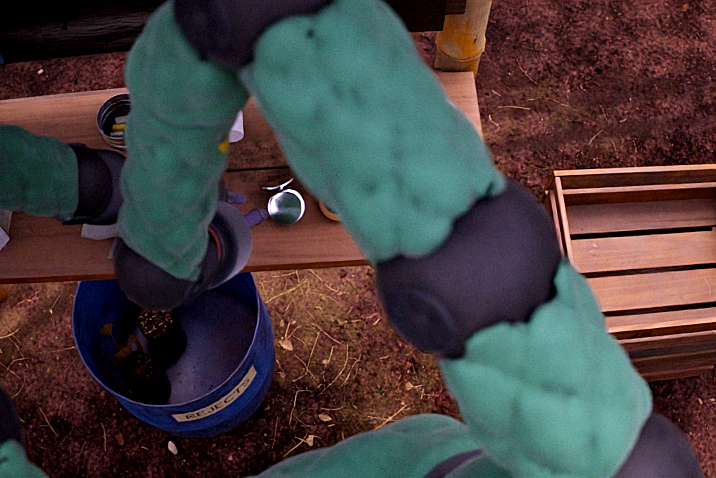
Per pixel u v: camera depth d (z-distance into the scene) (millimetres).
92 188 797
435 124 443
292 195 1153
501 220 446
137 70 509
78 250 1143
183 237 633
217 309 2069
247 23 414
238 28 415
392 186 437
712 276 1790
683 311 1756
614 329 1577
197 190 590
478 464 633
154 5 1049
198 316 2059
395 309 467
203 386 1992
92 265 1135
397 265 455
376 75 425
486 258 437
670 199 1848
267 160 1208
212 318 2059
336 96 426
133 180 585
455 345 457
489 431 489
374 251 456
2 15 1019
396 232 446
